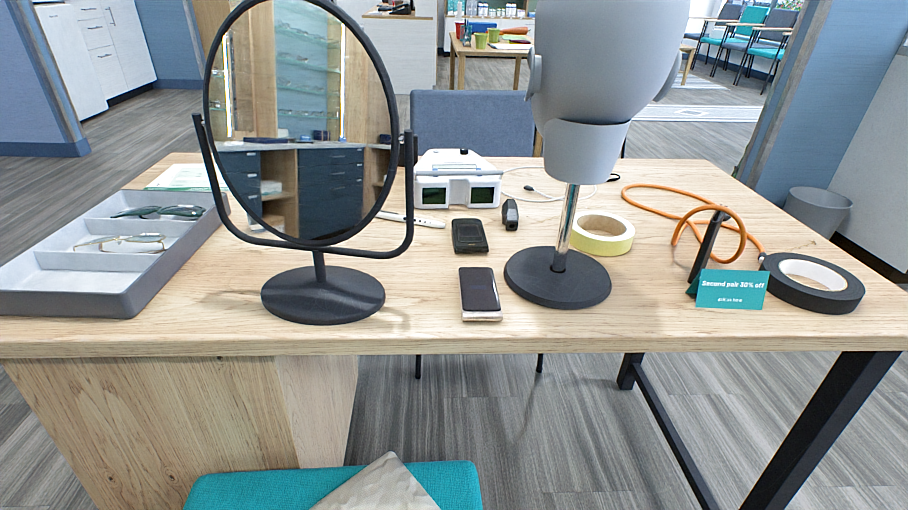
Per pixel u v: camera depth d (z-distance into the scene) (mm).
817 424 737
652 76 448
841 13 1917
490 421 1365
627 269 697
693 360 1610
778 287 640
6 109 2926
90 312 560
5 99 2895
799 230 824
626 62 431
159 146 3338
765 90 5714
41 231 2245
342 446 1156
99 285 618
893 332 588
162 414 678
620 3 407
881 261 2077
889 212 2032
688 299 635
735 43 6060
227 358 625
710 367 1583
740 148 3688
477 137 1519
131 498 785
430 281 655
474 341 561
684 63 7412
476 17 6959
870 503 1184
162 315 575
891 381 1553
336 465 1077
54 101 2911
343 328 564
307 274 633
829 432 735
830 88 2079
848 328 592
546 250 713
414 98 1449
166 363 625
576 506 1154
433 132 1499
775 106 2155
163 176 947
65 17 3519
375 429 1330
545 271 657
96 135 3506
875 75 2057
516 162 1083
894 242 2011
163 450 722
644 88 457
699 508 1159
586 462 1259
